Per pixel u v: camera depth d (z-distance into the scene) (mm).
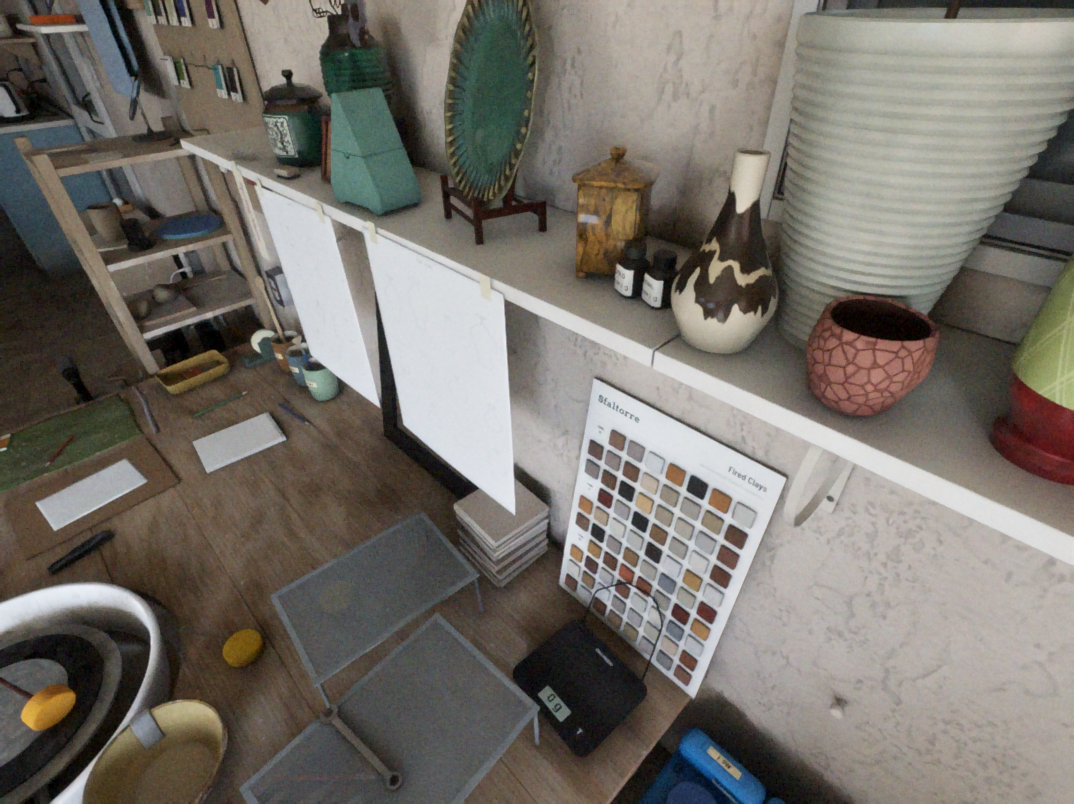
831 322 377
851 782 898
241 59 1322
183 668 1035
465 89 725
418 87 922
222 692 998
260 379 1808
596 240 576
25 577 1204
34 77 3963
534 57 559
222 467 1474
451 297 687
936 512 601
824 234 408
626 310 547
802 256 435
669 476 849
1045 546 328
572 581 1116
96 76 2538
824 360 383
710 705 1110
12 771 880
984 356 468
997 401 418
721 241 432
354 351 1025
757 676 959
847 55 337
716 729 1133
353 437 1564
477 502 1148
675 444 830
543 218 716
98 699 977
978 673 651
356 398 1714
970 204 359
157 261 2688
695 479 816
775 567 811
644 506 907
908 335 398
